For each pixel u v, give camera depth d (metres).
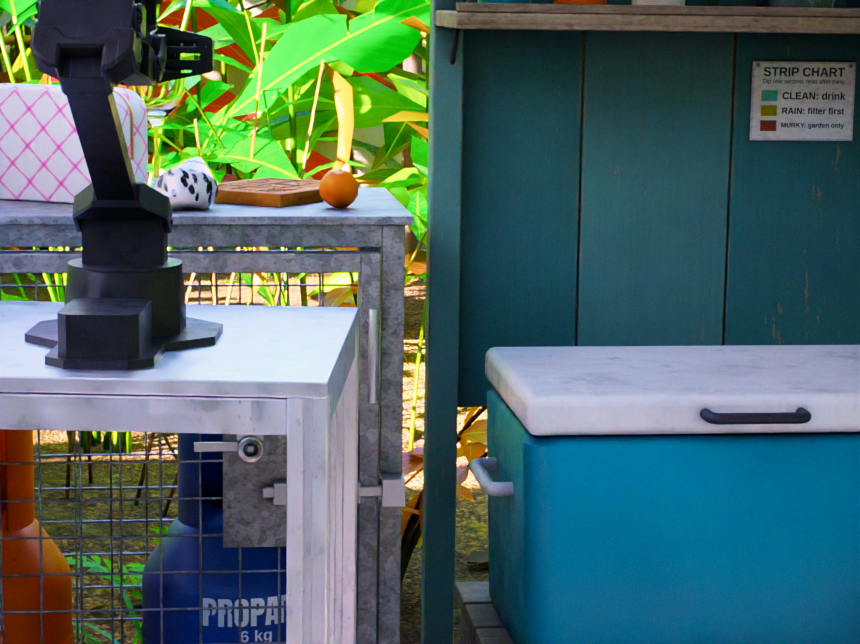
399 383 2.631
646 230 2.980
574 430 2.463
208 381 1.972
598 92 2.938
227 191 2.697
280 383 1.970
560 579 2.495
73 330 2.018
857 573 2.539
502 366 2.675
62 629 2.753
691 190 2.978
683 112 2.958
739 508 2.505
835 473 2.511
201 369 2.026
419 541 4.543
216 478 2.871
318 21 5.873
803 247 3.013
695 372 2.629
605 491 2.480
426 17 5.987
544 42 2.917
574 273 2.978
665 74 2.946
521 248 2.962
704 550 2.510
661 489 2.488
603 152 2.954
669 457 2.481
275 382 1.970
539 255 2.967
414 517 4.392
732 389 2.518
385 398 2.632
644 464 2.479
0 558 2.596
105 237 2.178
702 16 2.671
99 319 2.017
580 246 2.973
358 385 2.455
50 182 2.666
